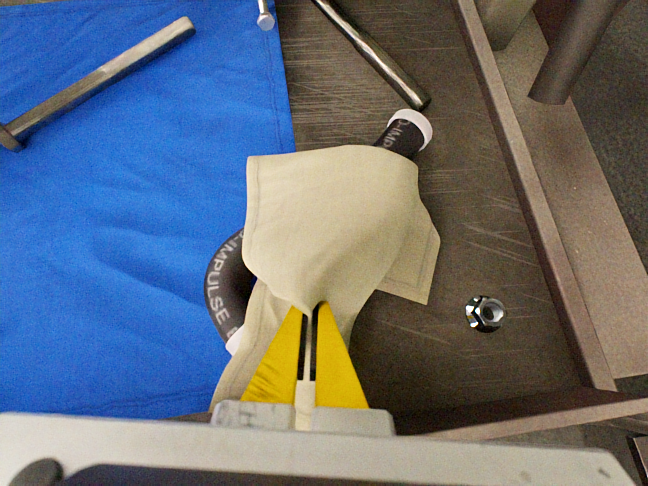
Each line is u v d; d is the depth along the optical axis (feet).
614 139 4.678
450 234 0.666
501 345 0.606
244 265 0.568
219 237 0.656
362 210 0.501
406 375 0.589
